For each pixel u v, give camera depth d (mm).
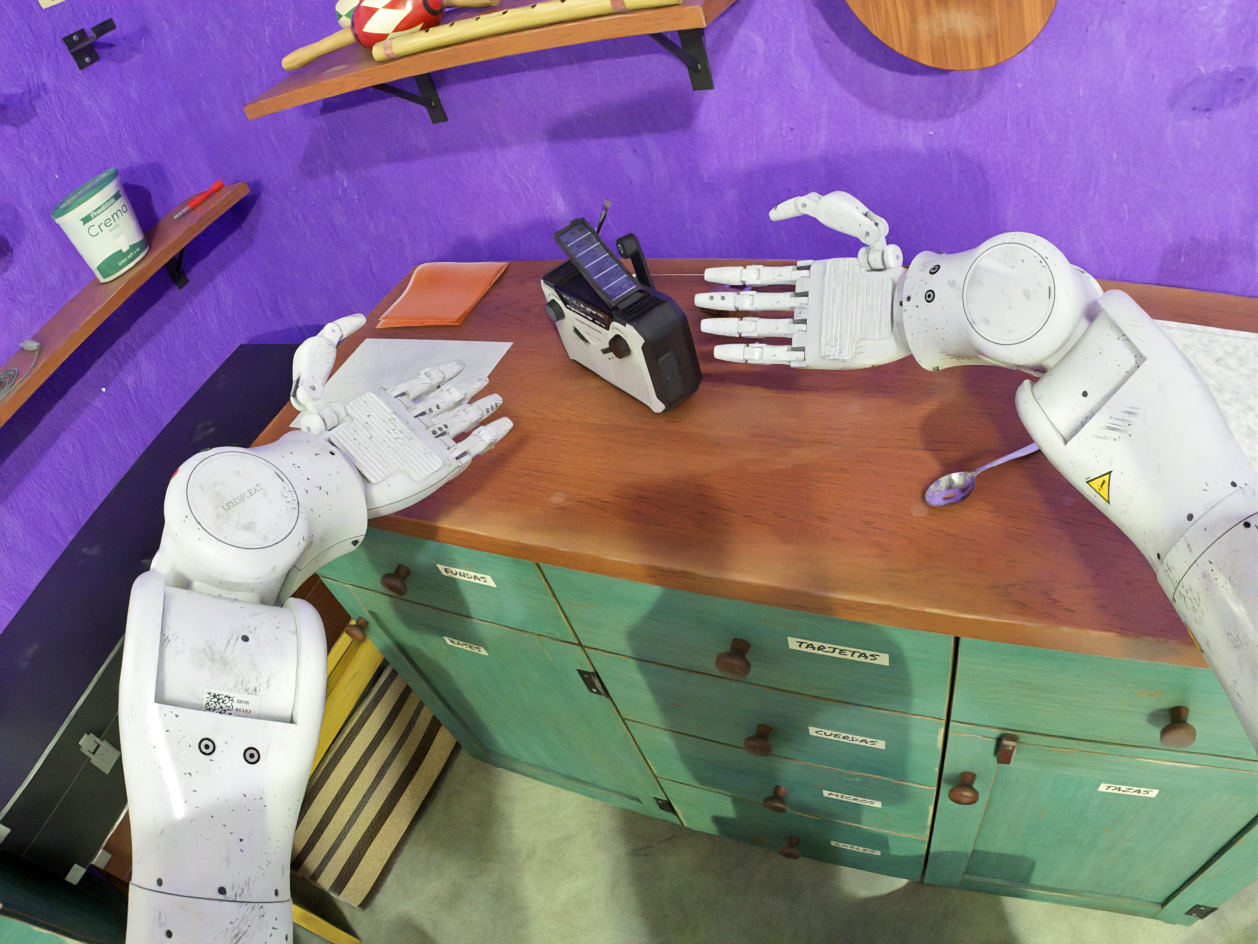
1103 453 385
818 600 598
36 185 933
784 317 841
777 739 846
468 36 663
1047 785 725
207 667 329
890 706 708
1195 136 618
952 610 549
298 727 340
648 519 689
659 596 723
